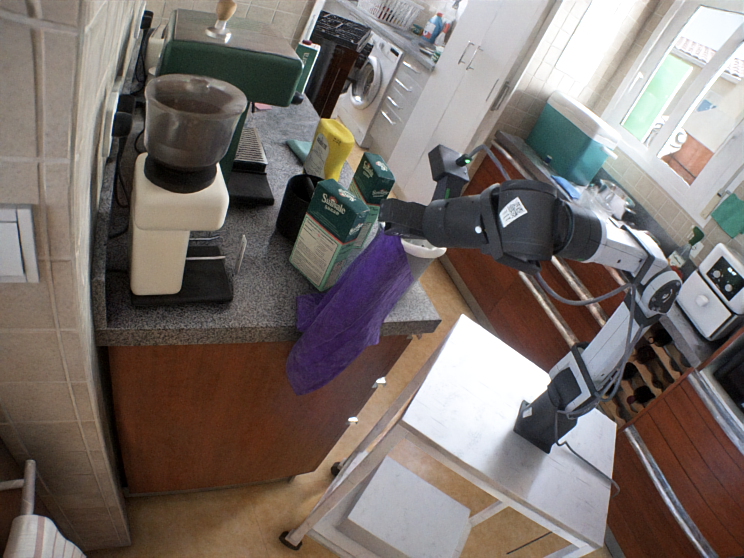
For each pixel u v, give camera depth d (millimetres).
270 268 792
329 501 944
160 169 518
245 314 695
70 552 530
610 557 1559
